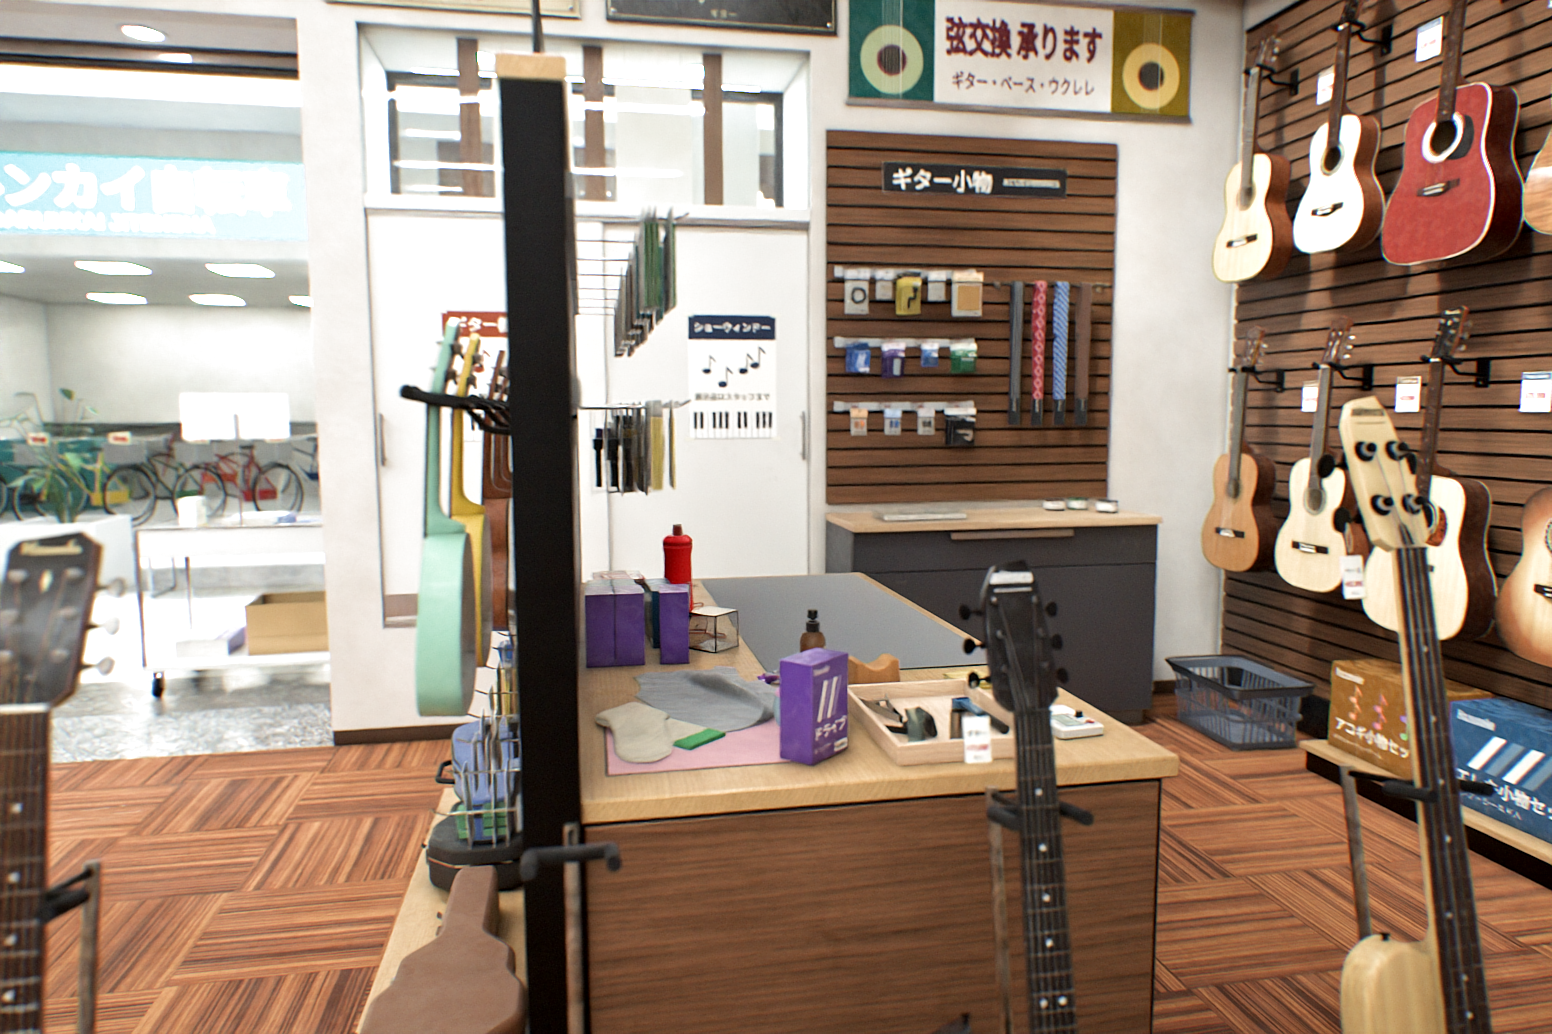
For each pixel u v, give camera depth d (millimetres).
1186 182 4262
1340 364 3713
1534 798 2733
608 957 1261
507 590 2012
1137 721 4069
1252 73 3897
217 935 2444
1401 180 3167
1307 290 3873
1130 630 3955
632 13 3753
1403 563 1175
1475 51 3126
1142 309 4282
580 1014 1091
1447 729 1166
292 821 3123
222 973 2278
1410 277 3391
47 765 910
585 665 1894
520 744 1200
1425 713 1161
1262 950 2353
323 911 2559
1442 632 3035
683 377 3993
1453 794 1157
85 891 925
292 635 4675
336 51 3595
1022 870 1077
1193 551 4444
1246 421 4247
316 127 3607
